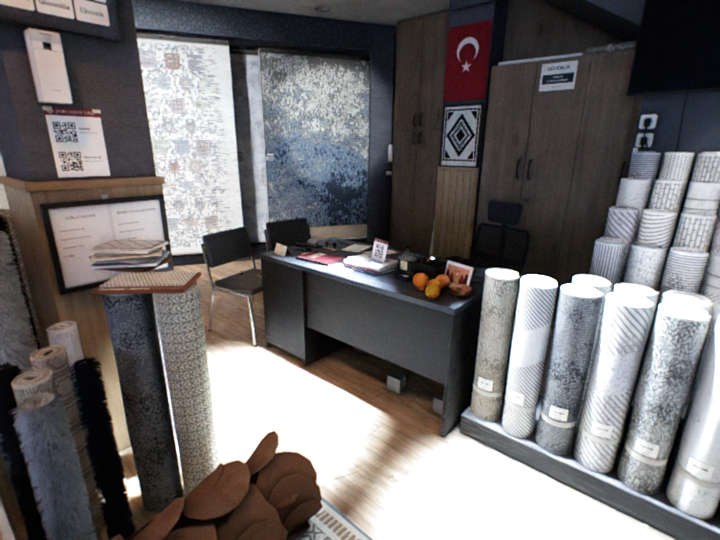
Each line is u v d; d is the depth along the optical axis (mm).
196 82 4697
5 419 1319
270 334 3022
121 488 1498
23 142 1509
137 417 1544
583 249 3132
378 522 1652
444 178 4411
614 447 1728
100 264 1592
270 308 2944
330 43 4949
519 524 1649
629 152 2804
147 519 1656
